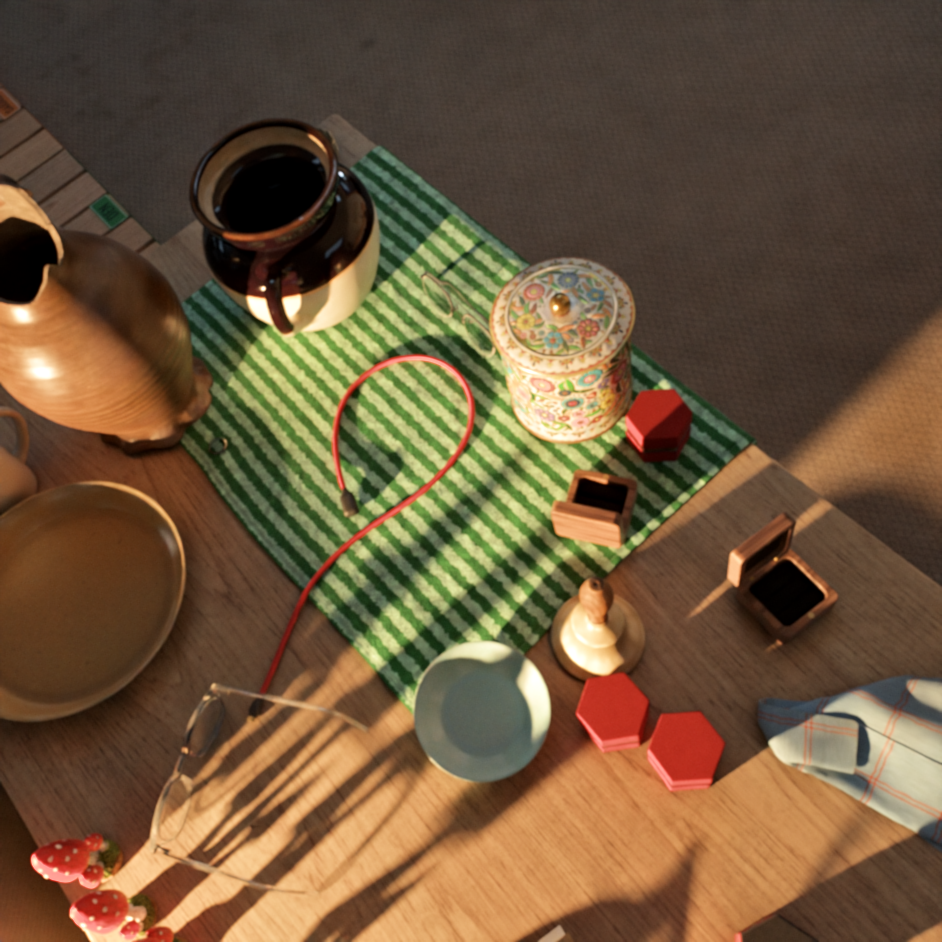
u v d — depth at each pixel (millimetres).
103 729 883
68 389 848
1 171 2287
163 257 1121
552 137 2097
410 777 815
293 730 851
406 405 972
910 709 752
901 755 745
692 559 854
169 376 904
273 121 938
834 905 724
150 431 980
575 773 793
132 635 911
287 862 804
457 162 2115
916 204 1859
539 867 768
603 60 2165
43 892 969
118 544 957
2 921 871
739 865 745
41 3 2587
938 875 721
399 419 966
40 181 2253
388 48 2303
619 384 866
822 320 1788
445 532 903
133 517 968
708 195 1957
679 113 2061
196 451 992
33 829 855
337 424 970
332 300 953
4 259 875
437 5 2335
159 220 2194
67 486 970
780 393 1739
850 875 730
